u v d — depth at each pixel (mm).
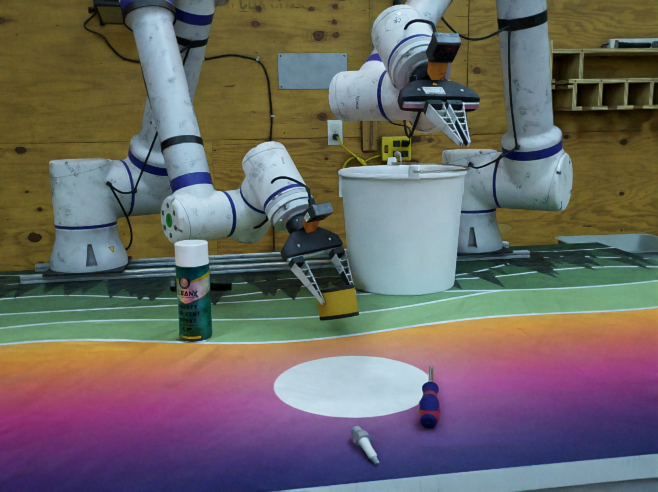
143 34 1432
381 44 1194
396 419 934
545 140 1758
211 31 3003
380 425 916
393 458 828
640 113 3373
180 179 1387
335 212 3235
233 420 940
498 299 1534
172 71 1424
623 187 3432
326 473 795
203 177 1399
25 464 832
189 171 1388
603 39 3276
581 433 886
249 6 3008
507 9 1634
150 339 1296
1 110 2936
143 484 780
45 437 902
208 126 3075
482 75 3220
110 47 2947
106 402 1009
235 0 2995
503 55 1708
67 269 1763
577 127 3337
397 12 1200
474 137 3270
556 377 1074
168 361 1175
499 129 3280
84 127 2997
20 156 2980
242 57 3043
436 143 3247
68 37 2922
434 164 1768
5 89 2923
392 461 820
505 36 1674
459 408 966
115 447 869
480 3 3157
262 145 1384
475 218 1932
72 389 1061
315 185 3197
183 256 1238
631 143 3395
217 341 1276
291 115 3121
